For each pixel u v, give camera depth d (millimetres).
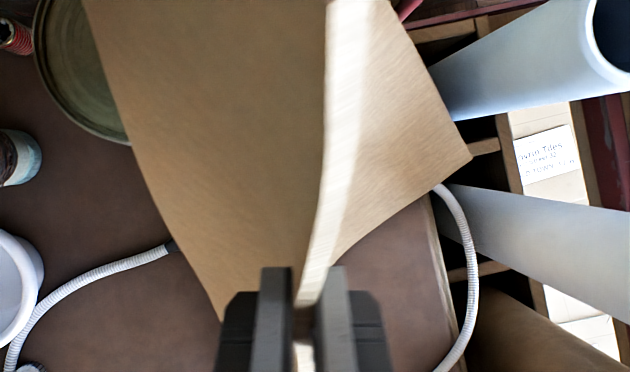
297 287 99
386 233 315
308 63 54
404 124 275
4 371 295
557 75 219
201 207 148
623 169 358
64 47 193
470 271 333
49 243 300
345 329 98
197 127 119
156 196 165
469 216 364
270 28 58
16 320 258
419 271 317
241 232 143
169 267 306
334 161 64
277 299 106
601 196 383
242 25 65
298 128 66
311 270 89
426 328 319
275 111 71
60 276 301
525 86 248
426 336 319
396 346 318
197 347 309
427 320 319
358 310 109
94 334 304
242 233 143
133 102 139
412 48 253
